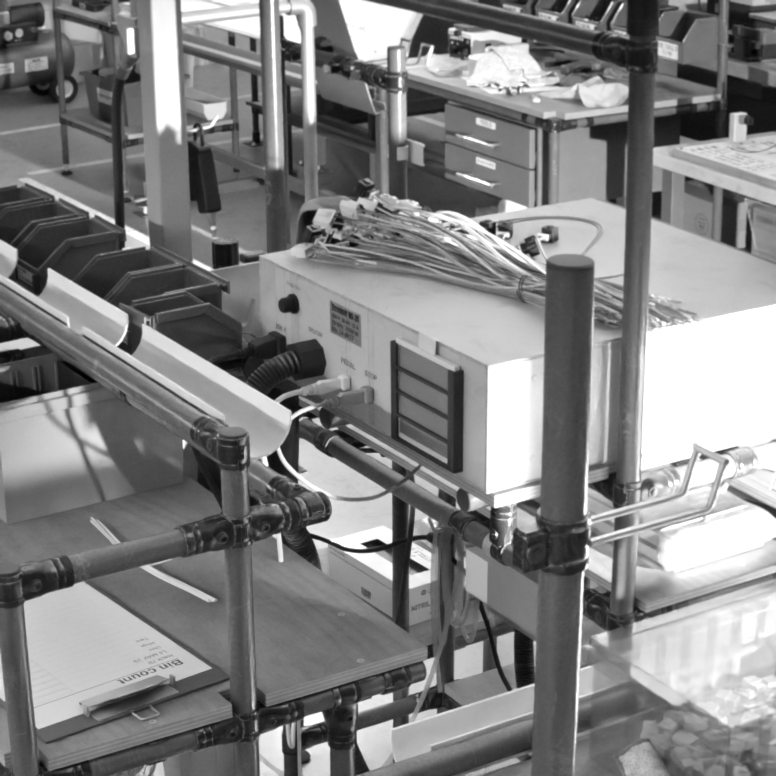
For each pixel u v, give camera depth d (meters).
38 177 8.047
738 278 2.277
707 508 1.194
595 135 5.119
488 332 2.113
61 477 2.523
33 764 1.976
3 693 2.101
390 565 3.387
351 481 4.989
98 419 2.516
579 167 5.134
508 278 2.287
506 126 5.117
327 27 3.065
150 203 2.890
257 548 2.420
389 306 2.205
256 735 2.098
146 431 2.557
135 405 2.343
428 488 4.932
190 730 2.065
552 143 4.968
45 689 2.106
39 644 2.201
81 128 7.792
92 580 2.354
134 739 2.027
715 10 6.227
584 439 1.125
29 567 1.895
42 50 9.287
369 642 2.186
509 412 2.054
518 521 2.420
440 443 2.123
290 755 3.098
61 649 2.189
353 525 4.743
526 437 2.078
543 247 2.406
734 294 2.220
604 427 2.126
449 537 3.080
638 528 1.171
